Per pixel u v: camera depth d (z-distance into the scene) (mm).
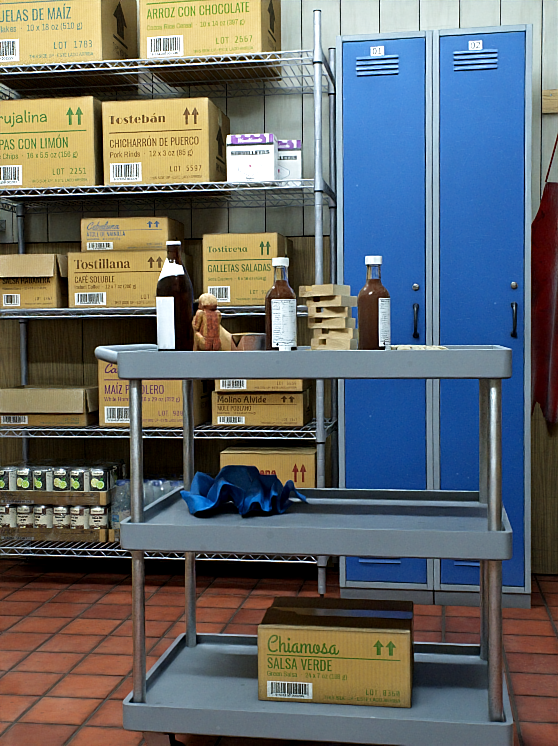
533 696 2403
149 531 1855
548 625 2964
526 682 2491
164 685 2038
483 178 3093
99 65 3324
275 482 2050
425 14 3543
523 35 3056
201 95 3685
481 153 3091
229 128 3579
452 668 2123
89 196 3539
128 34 3558
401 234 3141
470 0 3516
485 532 1756
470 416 3131
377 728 1802
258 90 3650
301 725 1825
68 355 3812
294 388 3287
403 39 3114
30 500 3457
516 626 2956
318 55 3142
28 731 2219
